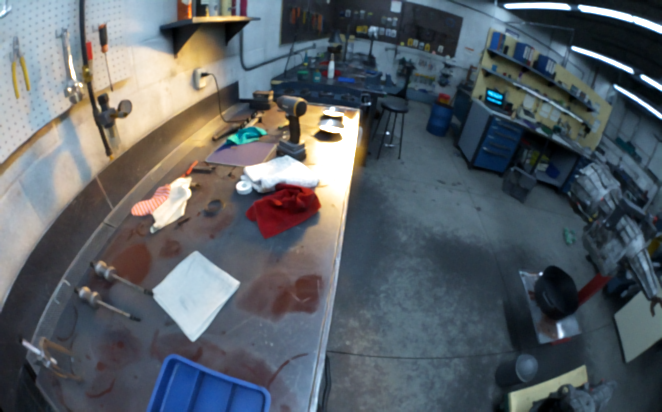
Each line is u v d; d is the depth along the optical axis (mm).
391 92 5317
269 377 378
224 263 570
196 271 530
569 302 1002
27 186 260
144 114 757
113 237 552
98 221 580
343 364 1120
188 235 619
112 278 439
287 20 2007
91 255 494
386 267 1661
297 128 882
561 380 726
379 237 1877
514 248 1894
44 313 273
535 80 2444
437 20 4123
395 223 2017
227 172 869
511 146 2579
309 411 327
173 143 980
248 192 788
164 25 642
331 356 1151
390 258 1726
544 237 2052
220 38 1121
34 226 294
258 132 1092
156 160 881
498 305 1428
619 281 1158
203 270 534
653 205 2399
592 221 773
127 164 704
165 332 397
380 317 1361
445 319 1357
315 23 2888
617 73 2863
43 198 331
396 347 1211
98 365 267
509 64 2434
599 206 735
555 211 2497
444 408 901
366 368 1108
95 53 388
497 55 2305
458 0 3666
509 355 1111
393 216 2082
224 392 332
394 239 1875
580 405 327
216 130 1146
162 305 438
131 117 687
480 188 2631
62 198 415
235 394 334
